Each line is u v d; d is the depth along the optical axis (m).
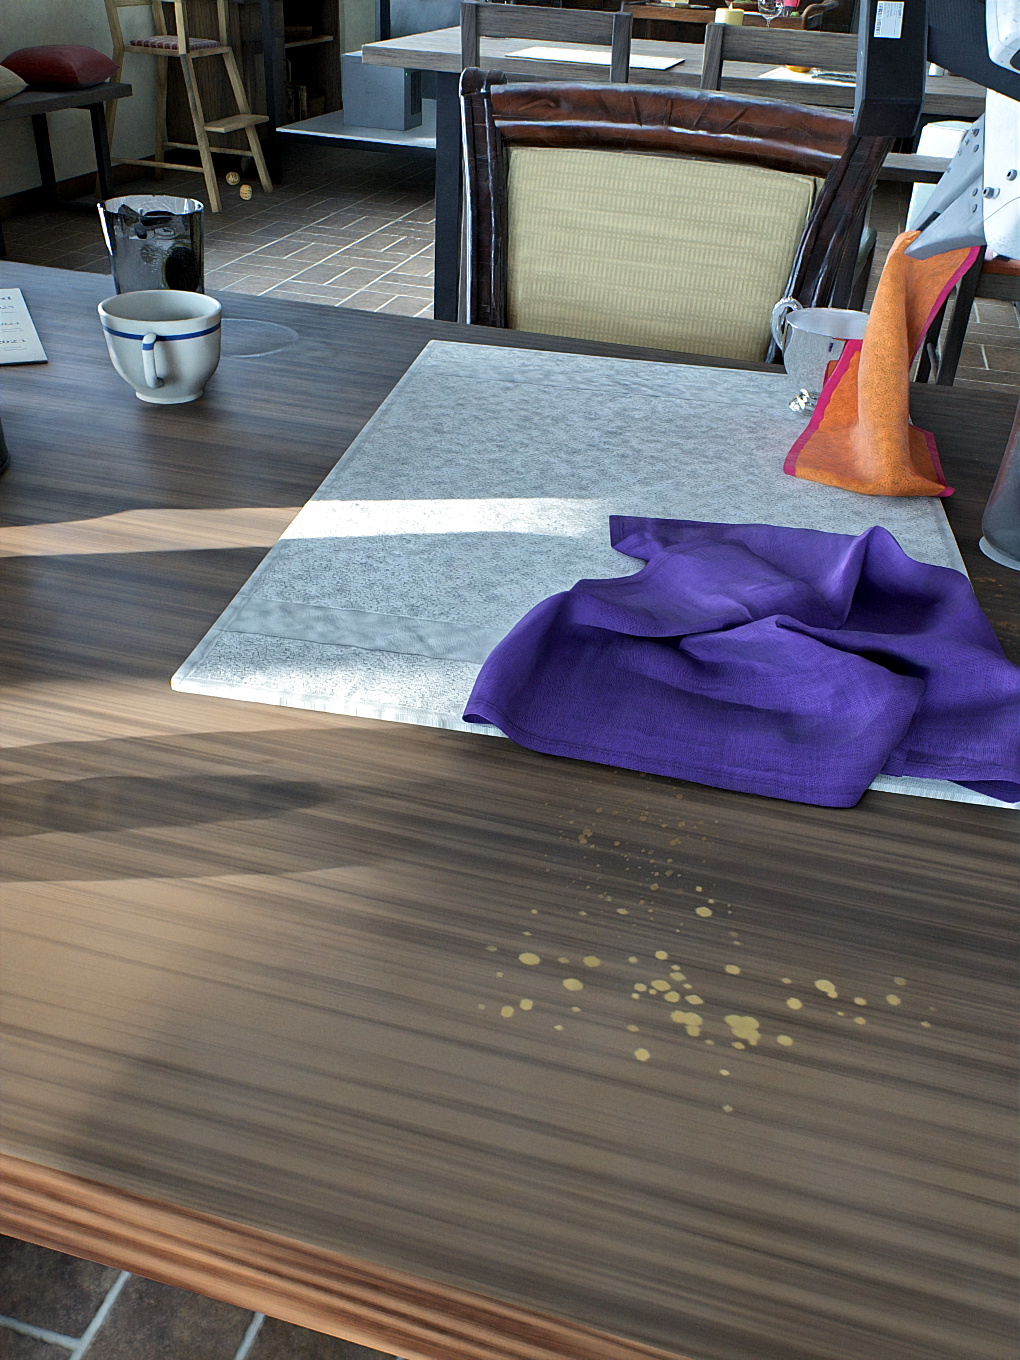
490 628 0.608
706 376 0.970
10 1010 0.390
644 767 0.514
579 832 0.481
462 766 0.515
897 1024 0.405
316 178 5.583
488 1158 0.353
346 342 1.010
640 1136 0.362
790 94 2.969
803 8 6.013
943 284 0.814
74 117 4.843
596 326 1.319
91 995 0.397
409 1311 0.333
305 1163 0.348
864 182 1.210
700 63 3.235
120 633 0.593
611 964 0.421
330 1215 0.335
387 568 0.657
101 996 0.397
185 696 0.549
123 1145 0.351
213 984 0.404
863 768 0.509
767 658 0.556
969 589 0.618
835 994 0.414
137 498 0.727
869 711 0.523
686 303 1.286
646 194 1.263
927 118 8.593
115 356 0.842
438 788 0.501
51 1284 1.095
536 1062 0.383
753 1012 0.406
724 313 1.278
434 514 0.720
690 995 0.411
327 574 0.648
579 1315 0.315
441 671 0.571
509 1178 0.348
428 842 0.471
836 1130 0.368
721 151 1.254
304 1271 0.337
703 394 0.932
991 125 0.698
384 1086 0.372
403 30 6.586
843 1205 0.346
